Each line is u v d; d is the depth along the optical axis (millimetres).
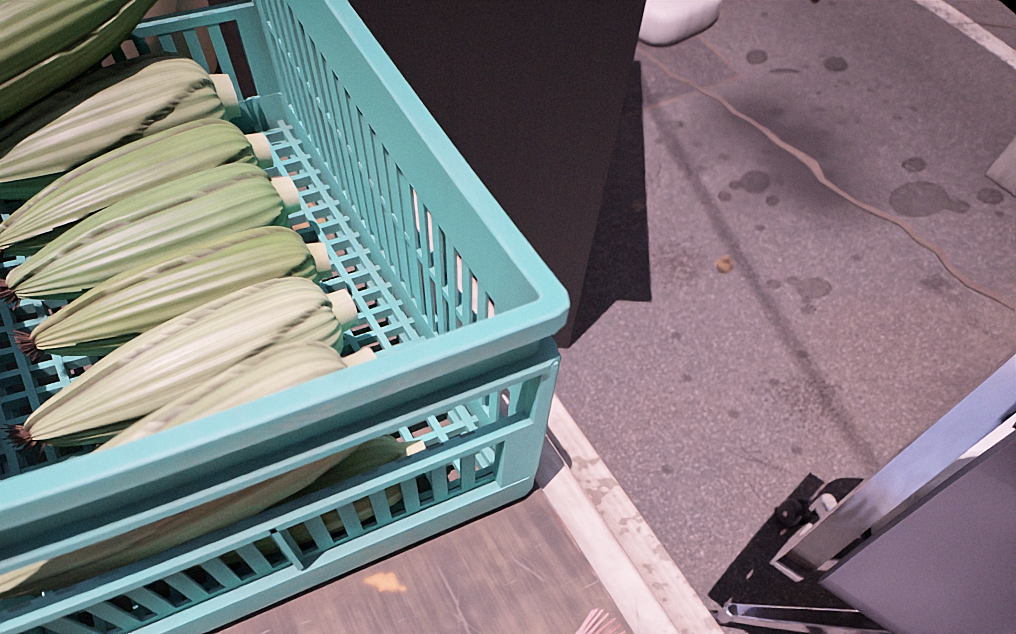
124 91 410
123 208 374
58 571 241
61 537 210
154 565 250
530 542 351
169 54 423
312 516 266
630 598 345
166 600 287
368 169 362
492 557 347
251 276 355
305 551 309
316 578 321
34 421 325
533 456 317
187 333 318
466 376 242
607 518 396
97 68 427
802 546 656
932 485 620
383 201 359
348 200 432
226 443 200
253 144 422
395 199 336
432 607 332
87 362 391
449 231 283
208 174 382
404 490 299
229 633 324
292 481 249
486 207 247
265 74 469
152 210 375
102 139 415
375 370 209
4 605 294
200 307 324
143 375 318
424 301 396
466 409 394
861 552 586
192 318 320
